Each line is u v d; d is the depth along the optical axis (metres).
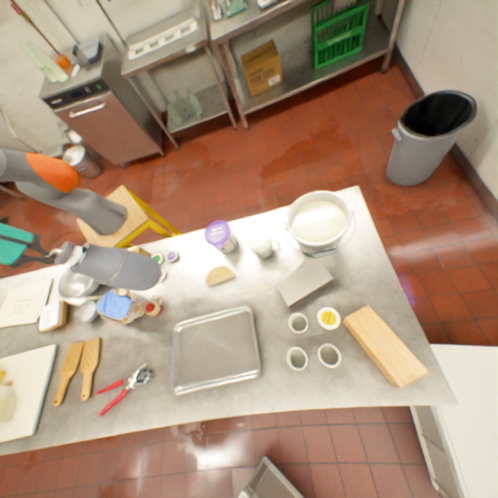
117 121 2.431
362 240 0.946
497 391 1.024
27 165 1.076
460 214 1.714
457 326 1.477
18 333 1.247
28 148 3.343
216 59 2.636
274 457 1.472
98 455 1.763
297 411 1.518
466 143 1.741
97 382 1.028
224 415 0.844
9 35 2.382
